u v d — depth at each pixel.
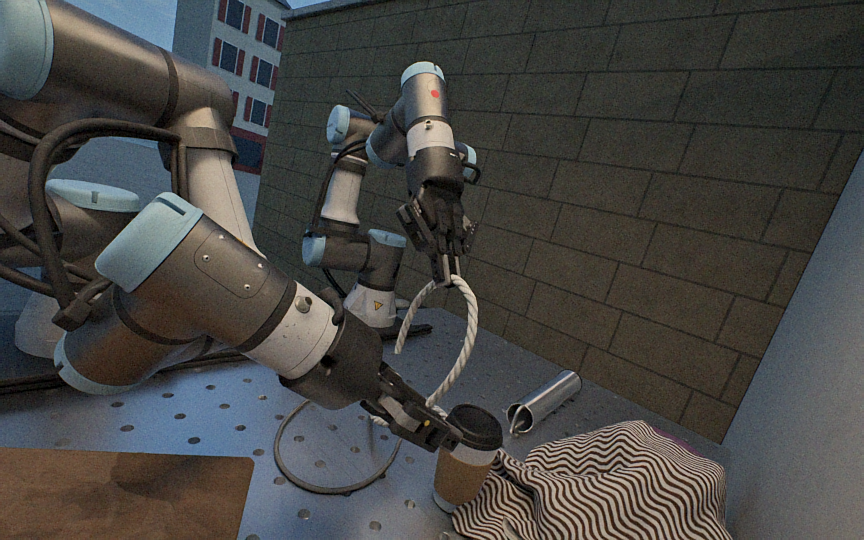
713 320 1.446
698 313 1.476
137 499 0.336
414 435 0.285
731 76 1.418
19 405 0.404
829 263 0.952
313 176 3.174
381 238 0.816
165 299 0.218
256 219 3.814
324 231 0.737
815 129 1.275
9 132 0.284
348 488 0.405
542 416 0.631
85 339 0.244
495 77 2.065
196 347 0.293
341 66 2.943
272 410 0.508
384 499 0.410
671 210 1.537
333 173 0.754
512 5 2.003
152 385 0.493
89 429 0.398
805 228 1.288
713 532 0.382
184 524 0.325
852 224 0.891
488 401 0.696
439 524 0.397
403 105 0.515
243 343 0.246
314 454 0.448
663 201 1.555
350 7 2.866
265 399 0.535
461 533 0.390
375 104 2.687
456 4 2.238
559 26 1.840
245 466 0.401
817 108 1.272
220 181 0.355
